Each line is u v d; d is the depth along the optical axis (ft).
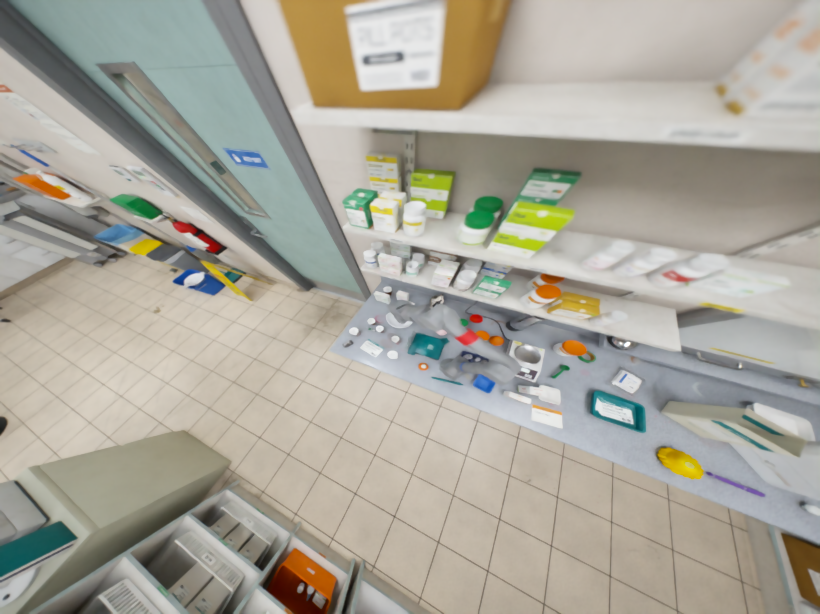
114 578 2.591
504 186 1.478
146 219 4.669
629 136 0.683
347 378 5.628
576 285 2.169
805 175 0.946
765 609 3.199
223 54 1.544
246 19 1.123
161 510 3.546
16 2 1.733
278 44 1.185
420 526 3.978
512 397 2.494
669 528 3.728
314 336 6.412
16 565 2.228
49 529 2.601
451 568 3.664
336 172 1.905
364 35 0.718
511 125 0.763
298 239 4.151
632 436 2.329
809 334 1.657
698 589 3.349
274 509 4.271
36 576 2.457
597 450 2.285
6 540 2.452
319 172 1.979
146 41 1.653
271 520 3.943
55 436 5.376
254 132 2.102
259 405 5.416
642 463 2.198
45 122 2.931
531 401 2.594
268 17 1.094
